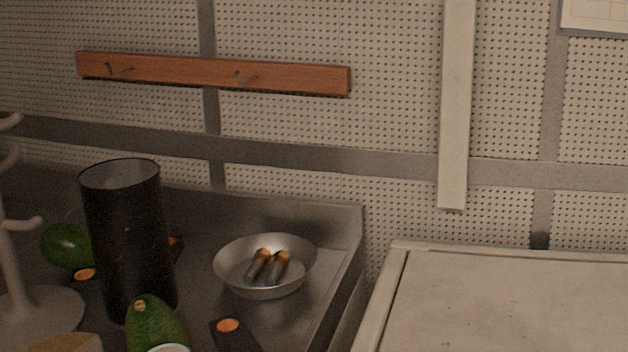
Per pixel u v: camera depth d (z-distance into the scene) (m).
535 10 0.764
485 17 0.770
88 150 0.858
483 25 0.773
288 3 0.779
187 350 0.499
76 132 0.847
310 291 0.739
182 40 0.801
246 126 0.829
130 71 0.793
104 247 0.577
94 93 0.832
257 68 0.780
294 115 0.820
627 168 0.808
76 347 0.525
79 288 0.659
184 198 0.849
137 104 0.831
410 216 0.850
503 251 0.806
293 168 0.837
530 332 0.626
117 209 0.570
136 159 0.653
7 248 0.549
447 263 0.766
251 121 0.826
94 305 0.641
